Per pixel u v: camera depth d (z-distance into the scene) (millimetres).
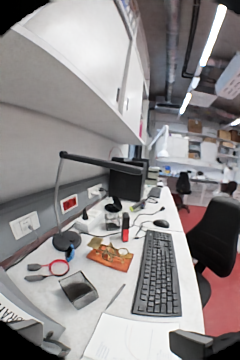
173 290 222
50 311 98
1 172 222
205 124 3549
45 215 397
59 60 112
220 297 500
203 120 3540
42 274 208
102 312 150
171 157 3795
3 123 190
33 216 326
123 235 474
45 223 393
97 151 946
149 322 126
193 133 3459
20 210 270
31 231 310
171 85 2117
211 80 1820
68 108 362
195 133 3429
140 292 221
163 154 3240
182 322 112
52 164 494
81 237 471
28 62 77
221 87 1383
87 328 90
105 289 233
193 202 3318
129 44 426
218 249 443
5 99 148
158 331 95
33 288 140
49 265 258
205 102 2170
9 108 193
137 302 186
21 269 177
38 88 179
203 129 3323
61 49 111
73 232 466
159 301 186
